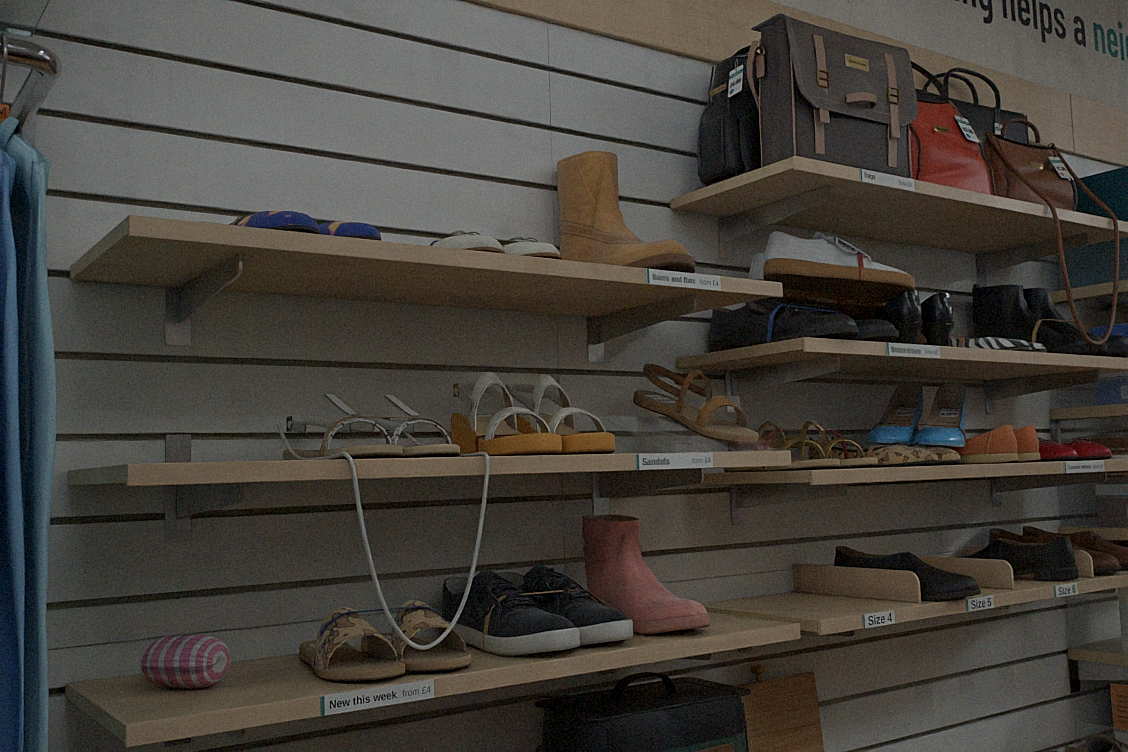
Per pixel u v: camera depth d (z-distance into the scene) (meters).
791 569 2.001
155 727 1.065
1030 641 2.398
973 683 2.271
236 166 1.474
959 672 2.267
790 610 1.727
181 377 1.406
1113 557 2.097
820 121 1.738
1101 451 2.122
